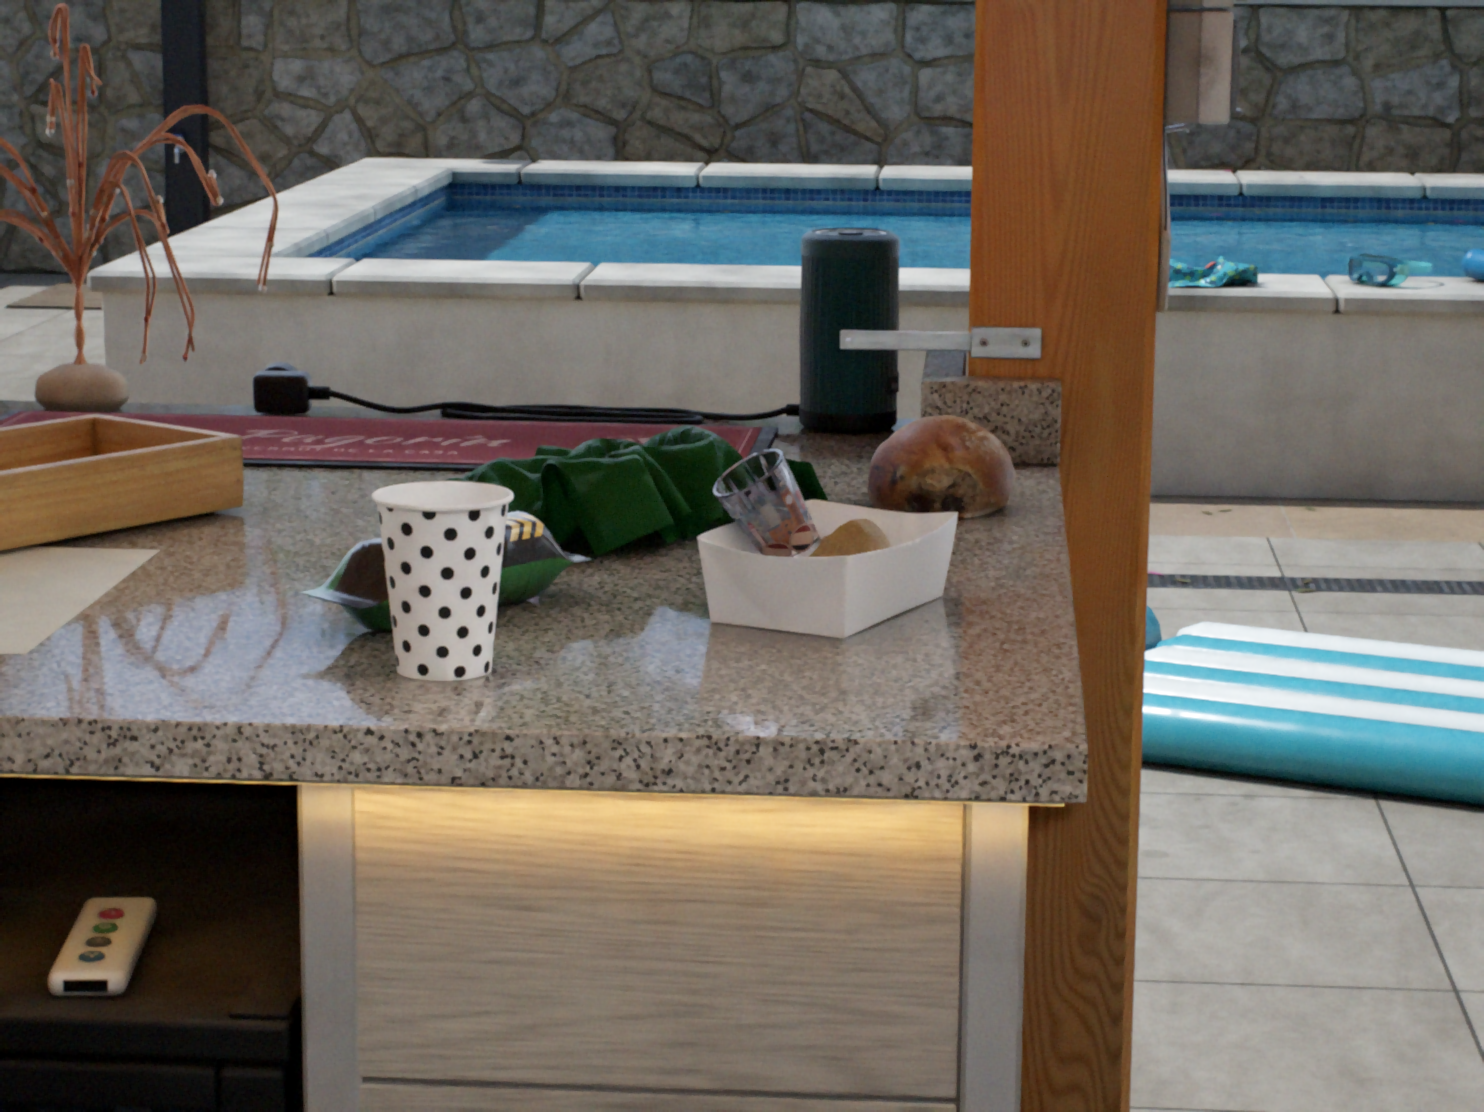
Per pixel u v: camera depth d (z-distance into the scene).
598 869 1.701
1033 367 2.467
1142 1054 3.900
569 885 1.704
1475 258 7.611
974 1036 1.702
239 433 2.533
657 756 1.656
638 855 1.698
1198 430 7.521
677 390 7.592
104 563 2.059
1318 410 7.491
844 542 1.899
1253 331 7.467
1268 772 5.094
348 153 11.549
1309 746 5.044
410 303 7.599
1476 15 11.165
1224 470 7.534
